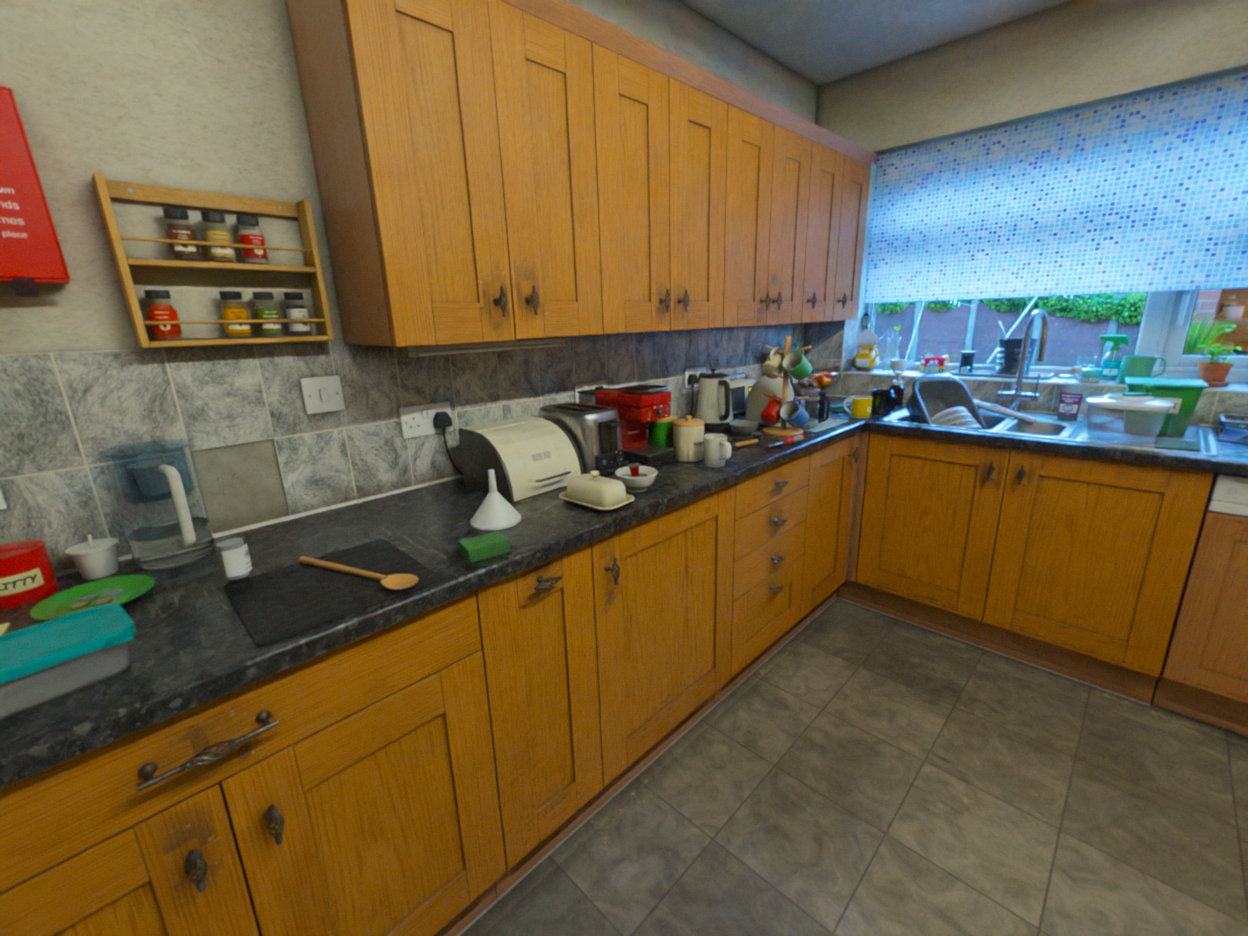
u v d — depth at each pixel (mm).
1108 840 1430
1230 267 1934
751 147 1911
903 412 2445
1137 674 1899
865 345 2882
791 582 2075
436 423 1511
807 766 1671
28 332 974
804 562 2130
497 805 1173
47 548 1030
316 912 919
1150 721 1827
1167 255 2031
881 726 1824
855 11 2046
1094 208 2139
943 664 2132
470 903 1252
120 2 990
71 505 1043
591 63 1366
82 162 987
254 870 836
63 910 684
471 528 1218
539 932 1245
